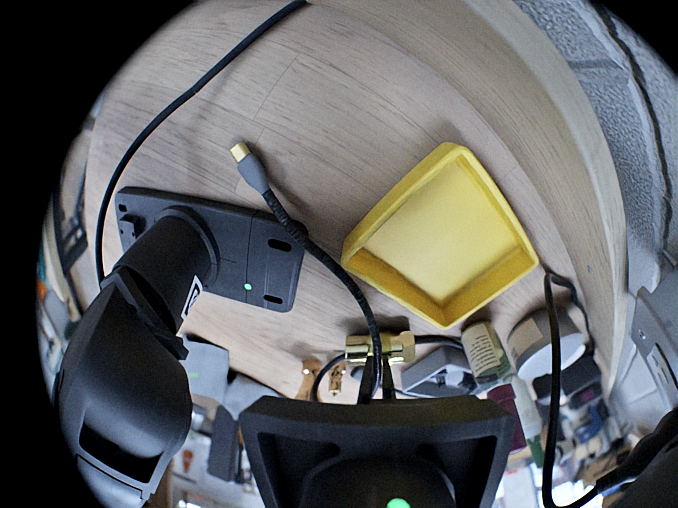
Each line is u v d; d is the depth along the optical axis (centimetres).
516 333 22.2
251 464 5.9
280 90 6.9
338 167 10.6
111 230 7.8
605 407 41.4
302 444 7.4
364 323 19.6
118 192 5.7
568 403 56.9
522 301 19.9
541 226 14.2
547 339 18.7
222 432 29.1
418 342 21.4
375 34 5.4
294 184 10.9
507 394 15.7
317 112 8.3
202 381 21.9
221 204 10.3
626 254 7.5
